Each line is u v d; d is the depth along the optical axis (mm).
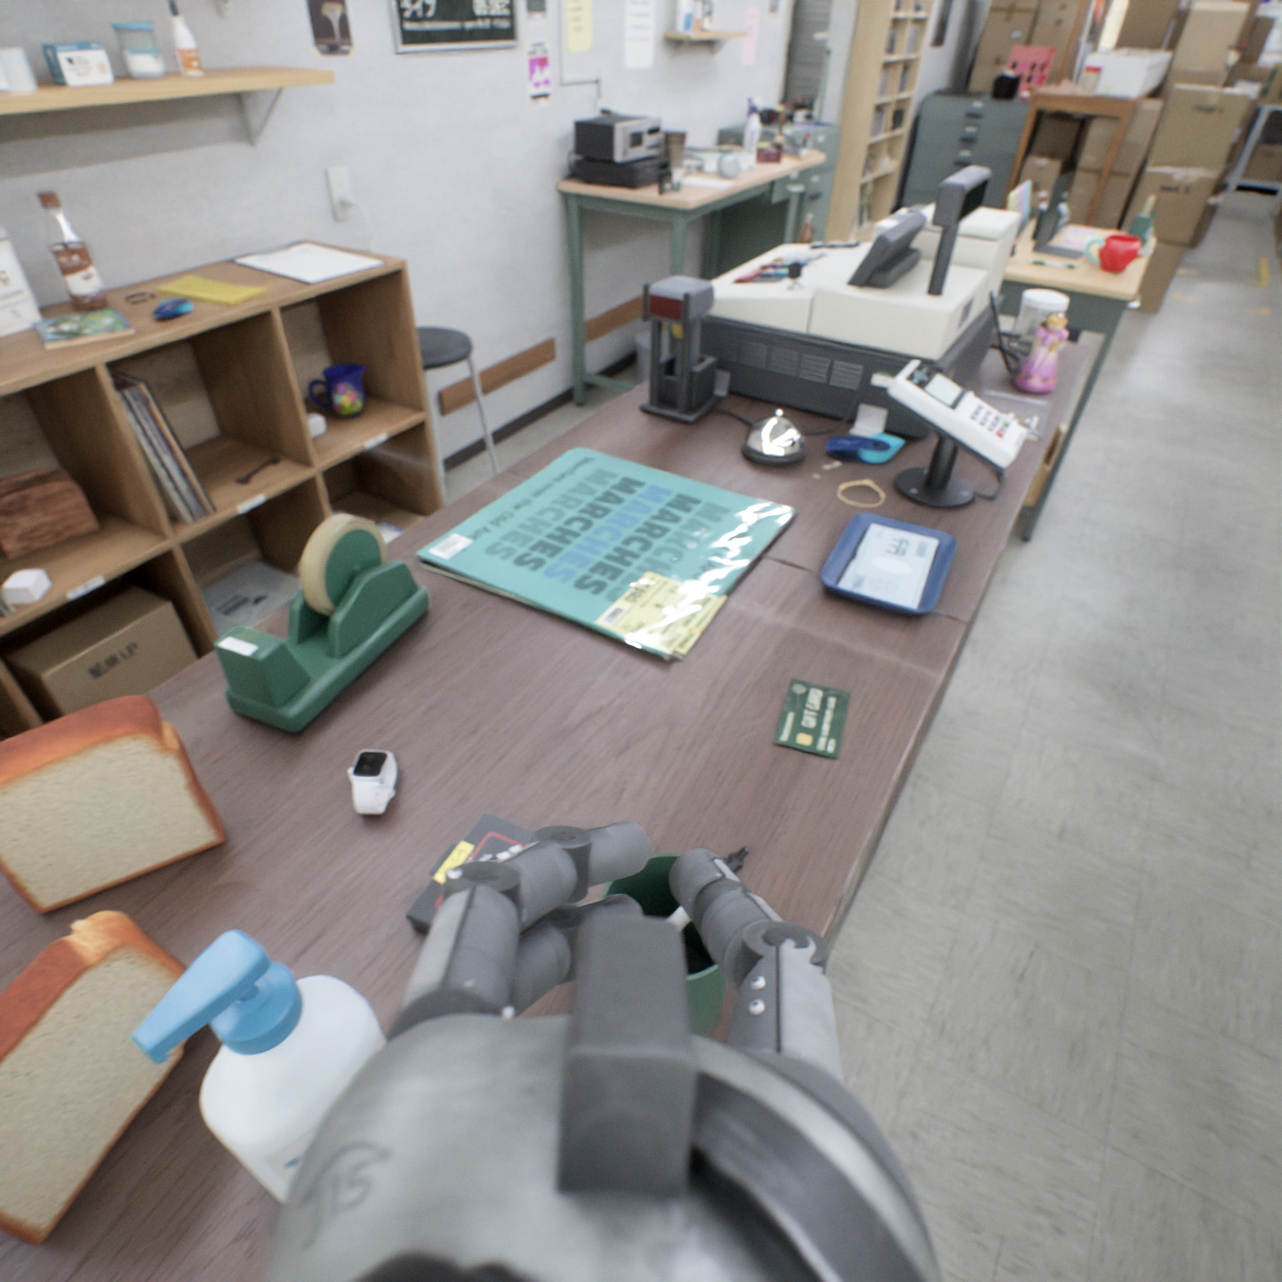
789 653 746
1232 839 1693
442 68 2232
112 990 392
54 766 466
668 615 772
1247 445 3228
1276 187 7708
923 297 1033
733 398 1207
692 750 649
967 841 1677
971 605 810
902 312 1027
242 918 525
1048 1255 1123
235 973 294
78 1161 397
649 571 829
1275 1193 1184
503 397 3010
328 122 1999
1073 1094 1291
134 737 483
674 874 231
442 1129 99
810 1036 146
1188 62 5593
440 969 141
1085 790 1791
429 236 2417
